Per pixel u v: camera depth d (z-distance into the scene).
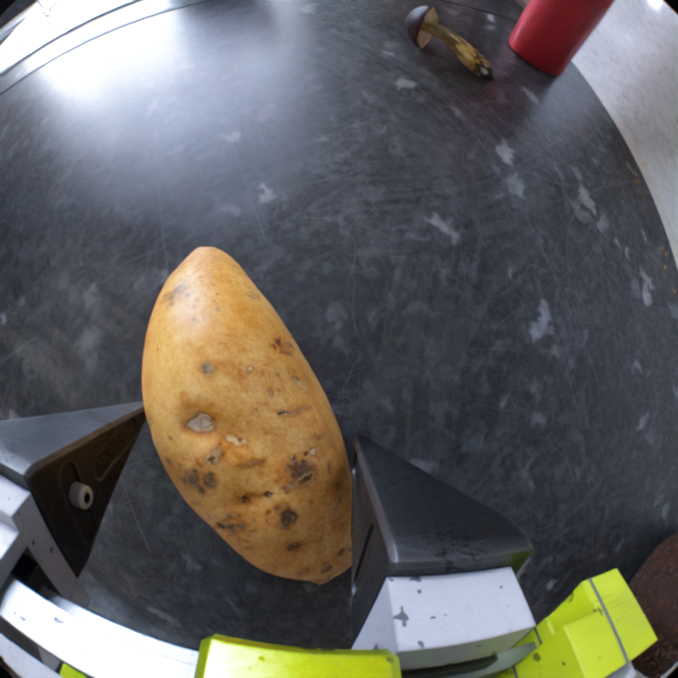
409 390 0.134
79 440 0.062
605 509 0.132
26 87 0.146
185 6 0.167
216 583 0.114
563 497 0.132
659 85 0.116
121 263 0.131
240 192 0.141
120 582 0.108
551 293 0.147
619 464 0.137
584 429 0.138
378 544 0.054
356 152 0.149
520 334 0.142
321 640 0.113
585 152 0.169
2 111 0.140
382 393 0.132
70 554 0.050
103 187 0.136
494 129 0.161
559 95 0.179
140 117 0.144
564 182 0.160
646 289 0.156
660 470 0.139
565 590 0.124
